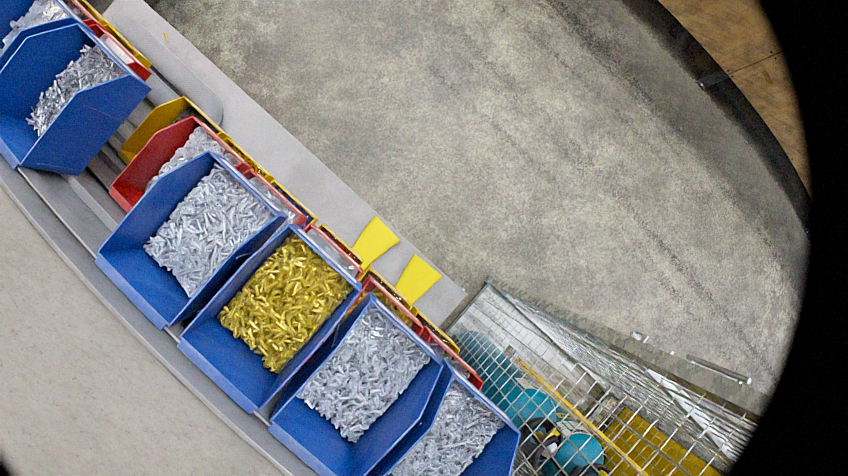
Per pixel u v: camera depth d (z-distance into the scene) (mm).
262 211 575
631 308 1836
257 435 457
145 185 773
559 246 1845
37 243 435
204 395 445
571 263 1842
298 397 563
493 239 1846
